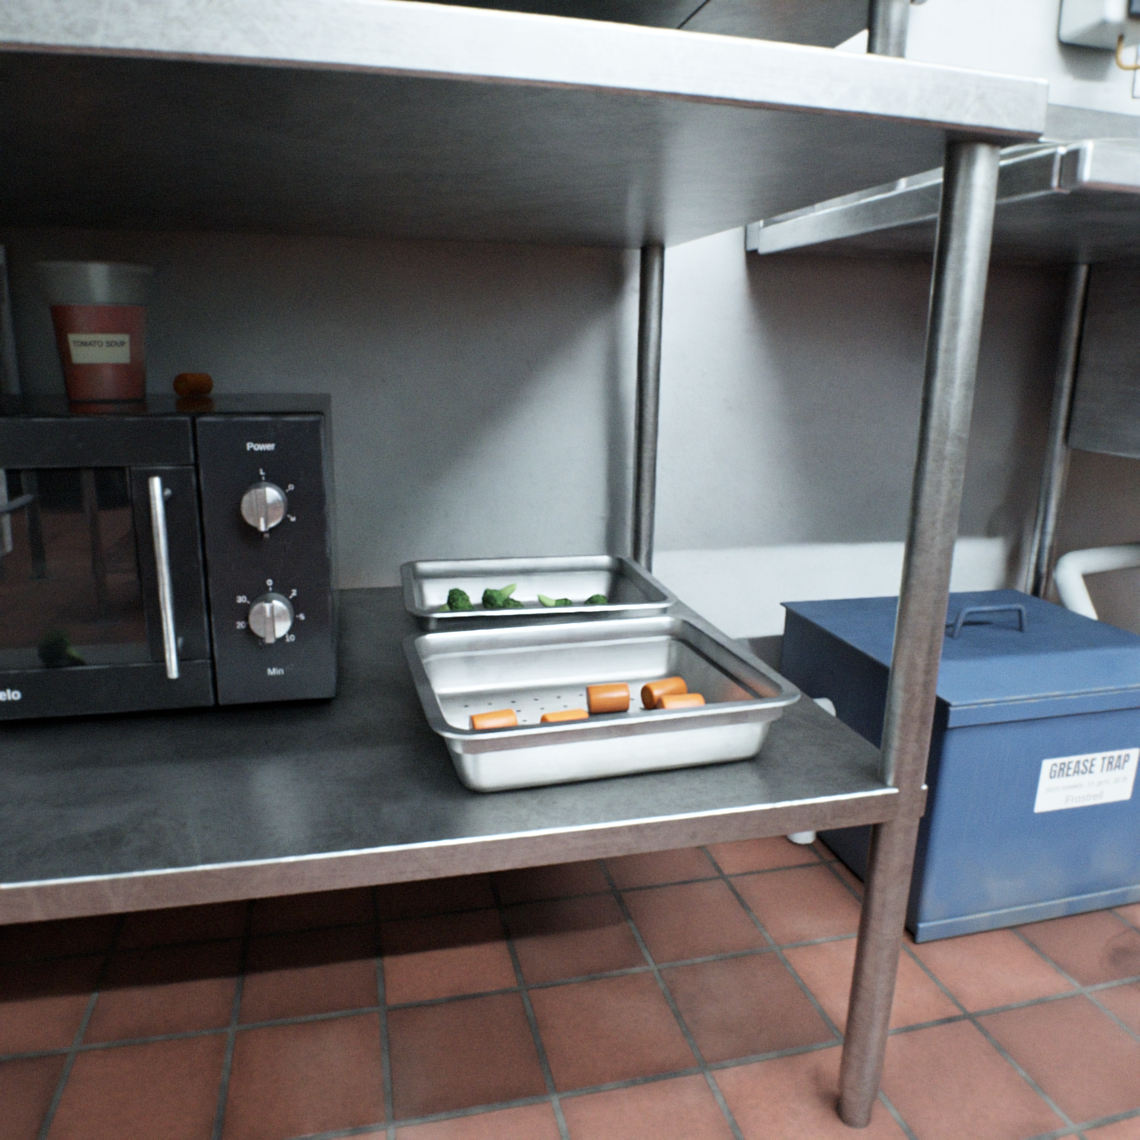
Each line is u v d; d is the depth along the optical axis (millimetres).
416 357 1316
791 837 1309
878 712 1153
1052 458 1496
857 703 1201
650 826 676
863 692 1186
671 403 1428
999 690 1040
